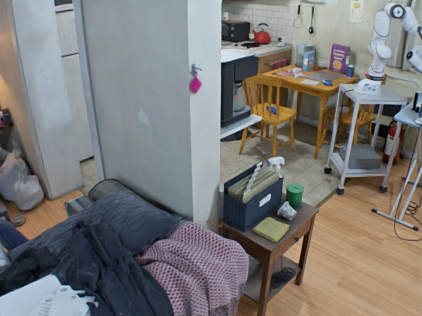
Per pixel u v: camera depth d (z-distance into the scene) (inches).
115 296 44.68
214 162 66.78
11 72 102.52
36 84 100.23
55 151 112.38
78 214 61.12
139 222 57.15
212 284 51.38
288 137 158.84
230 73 64.88
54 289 46.93
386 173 116.21
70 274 48.47
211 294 51.67
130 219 57.33
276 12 161.79
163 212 60.25
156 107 62.73
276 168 76.61
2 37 98.48
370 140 140.92
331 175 130.65
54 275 48.72
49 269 49.63
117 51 64.05
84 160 141.46
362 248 96.40
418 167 111.64
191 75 55.15
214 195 70.34
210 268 52.34
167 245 53.29
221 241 56.11
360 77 145.12
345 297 81.69
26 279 47.12
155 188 72.56
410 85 131.19
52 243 54.41
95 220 58.20
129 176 77.50
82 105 130.14
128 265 49.66
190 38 52.36
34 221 107.15
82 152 137.01
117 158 78.00
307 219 72.34
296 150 148.02
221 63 62.94
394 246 96.43
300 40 158.78
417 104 99.38
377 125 122.61
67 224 58.93
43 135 107.43
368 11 132.18
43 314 42.44
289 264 84.20
